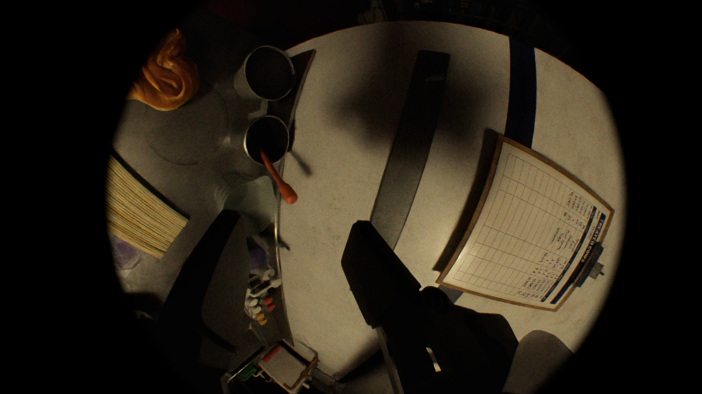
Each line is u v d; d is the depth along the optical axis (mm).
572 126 68
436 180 177
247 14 285
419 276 204
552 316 90
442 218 180
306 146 254
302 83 232
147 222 77
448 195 173
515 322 132
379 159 203
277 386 1445
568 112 66
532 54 69
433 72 138
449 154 164
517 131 118
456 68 134
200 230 192
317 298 323
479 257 144
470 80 130
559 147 88
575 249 73
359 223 62
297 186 278
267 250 363
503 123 125
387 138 194
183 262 150
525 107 104
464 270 154
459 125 152
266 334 451
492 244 136
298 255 316
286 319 452
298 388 390
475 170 153
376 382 201
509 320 138
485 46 103
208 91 127
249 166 281
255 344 439
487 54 106
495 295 137
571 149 77
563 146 84
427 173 180
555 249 93
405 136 171
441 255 186
